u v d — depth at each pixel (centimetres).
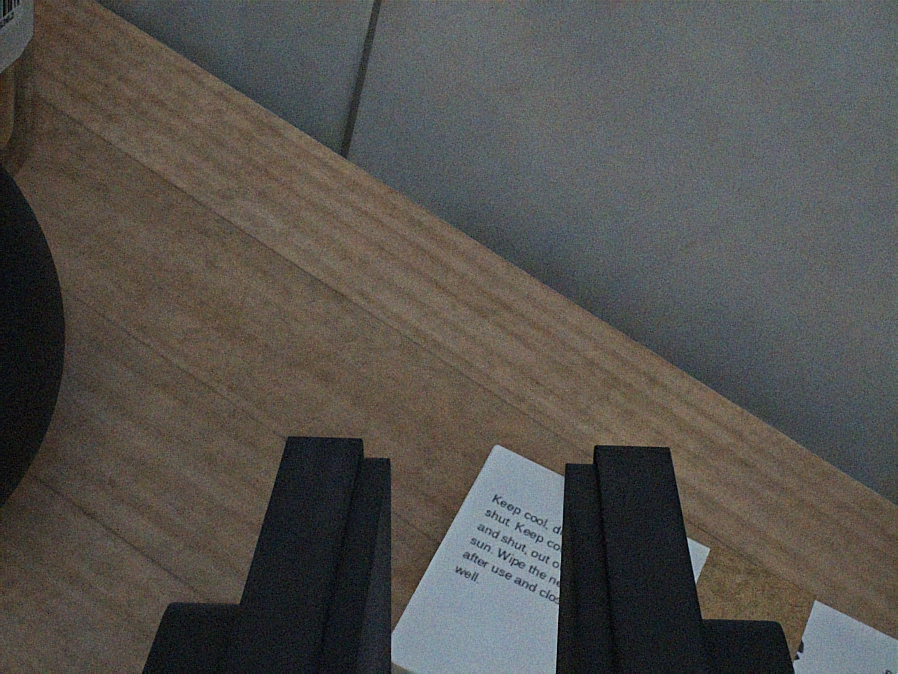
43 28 42.5
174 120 41.5
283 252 39.6
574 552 10.3
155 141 40.9
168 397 36.4
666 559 10.0
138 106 41.5
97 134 40.7
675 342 42.6
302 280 39.1
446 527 35.8
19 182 39.2
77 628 32.6
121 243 38.7
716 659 10.4
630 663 8.9
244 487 35.4
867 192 36.3
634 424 38.5
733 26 35.5
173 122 41.4
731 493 37.9
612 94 38.6
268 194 40.6
